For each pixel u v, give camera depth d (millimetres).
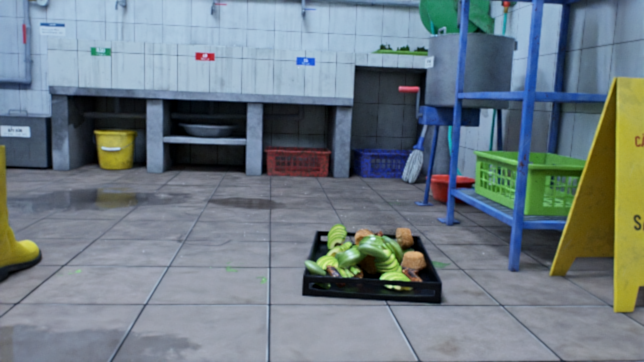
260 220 2264
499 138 2547
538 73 2486
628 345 1191
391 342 1159
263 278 1527
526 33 2614
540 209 1772
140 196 2682
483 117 3116
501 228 2294
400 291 1444
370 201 2795
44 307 1271
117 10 3839
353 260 1507
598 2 2041
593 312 1378
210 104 3743
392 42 4046
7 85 3843
